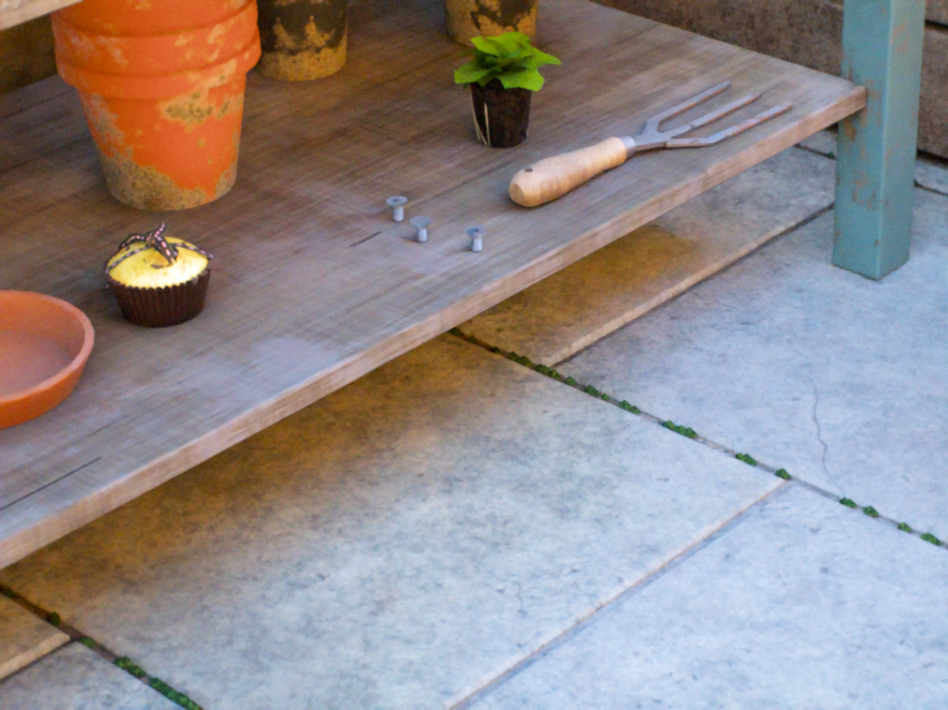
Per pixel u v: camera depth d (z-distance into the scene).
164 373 1.639
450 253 1.780
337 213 1.845
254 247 1.799
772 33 2.373
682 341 2.022
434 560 1.753
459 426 1.915
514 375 1.982
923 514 1.783
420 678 1.631
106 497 1.520
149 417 1.589
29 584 1.743
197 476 1.863
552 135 1.956
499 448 1.884
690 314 2.062
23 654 1.670
